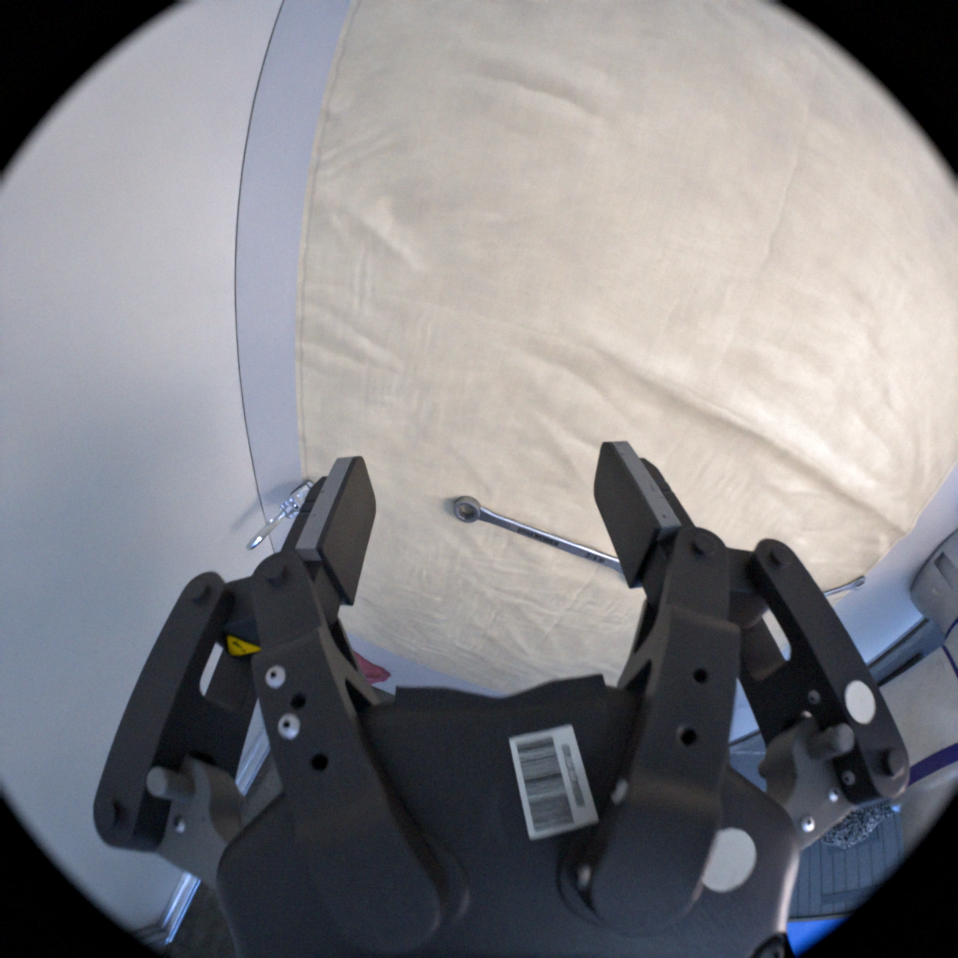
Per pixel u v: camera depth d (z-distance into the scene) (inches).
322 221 10.16
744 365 9.49
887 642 13.78
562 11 4.03
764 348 8.91
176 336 10.49
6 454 4.36
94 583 8.85
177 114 4.72
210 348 12.66
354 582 3.27
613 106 6.02
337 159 8.61
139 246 6.86
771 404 9.81
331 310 12.28
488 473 14.86
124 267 6.71
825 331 7.65
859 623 13.70
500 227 9.32
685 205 7.32
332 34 5.14
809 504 11.22
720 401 10.20
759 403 9.94
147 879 7.25
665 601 2.06
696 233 7.72
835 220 5.41
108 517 9.40
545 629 20.27
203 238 9.39
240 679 2.34
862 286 6.12
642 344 10.28
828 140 3.82
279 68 6.02
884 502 9.37
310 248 10.88
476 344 11.86
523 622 20.36
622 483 3.28
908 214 3.56
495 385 12.57
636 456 3.41
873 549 10.95
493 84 6.32
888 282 5.46
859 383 7.92
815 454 9.76
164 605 13.48
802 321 7.86
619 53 4.71
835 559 12.08
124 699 10.25
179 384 11.64
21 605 5.07
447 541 17.88
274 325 13.23
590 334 10.54
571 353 11.07
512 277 10.21
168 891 8.67
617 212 8.13
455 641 23.80
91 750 7.25
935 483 7.79
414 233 9.97
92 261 5.37
